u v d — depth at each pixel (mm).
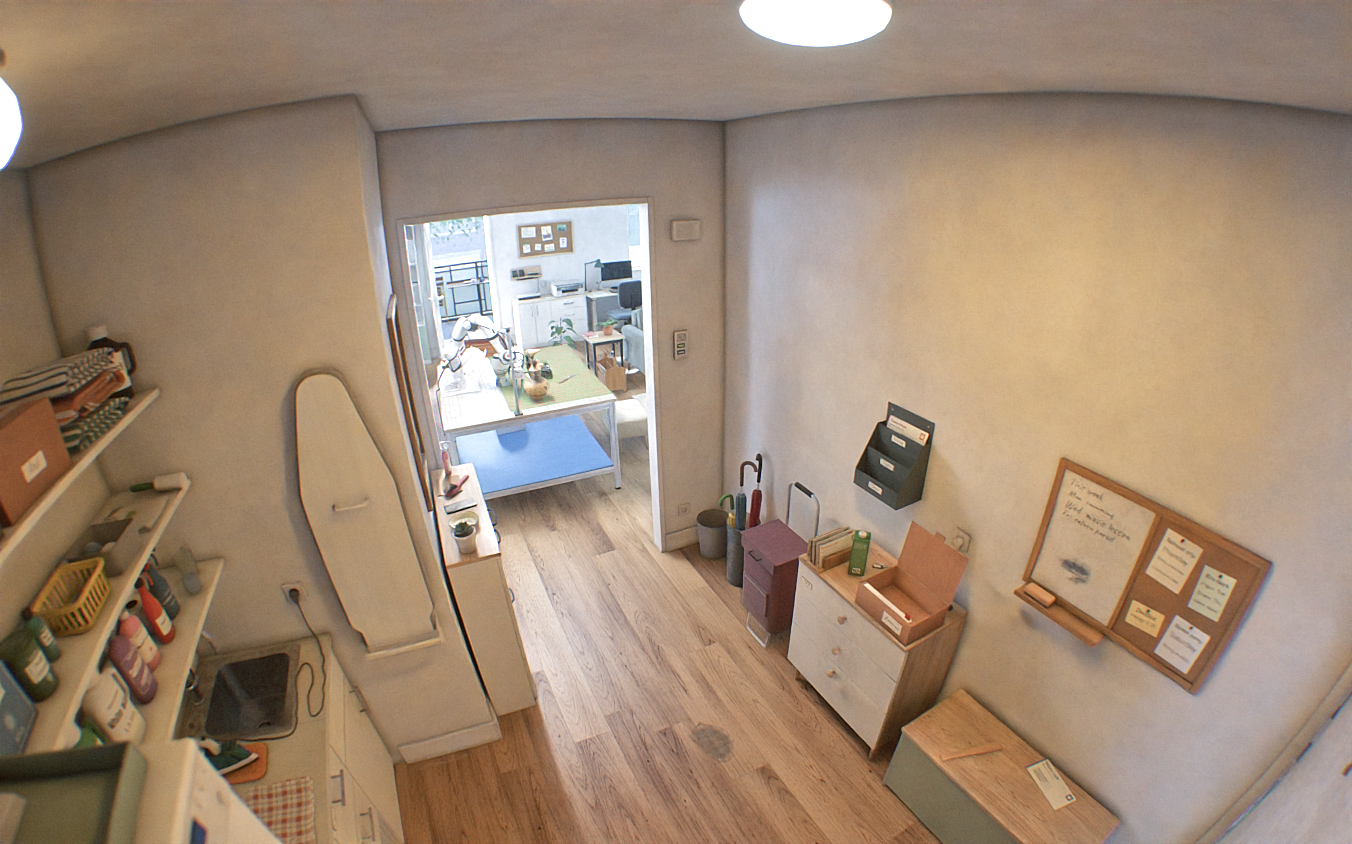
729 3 873
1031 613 1766
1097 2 607
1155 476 1302
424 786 2074
